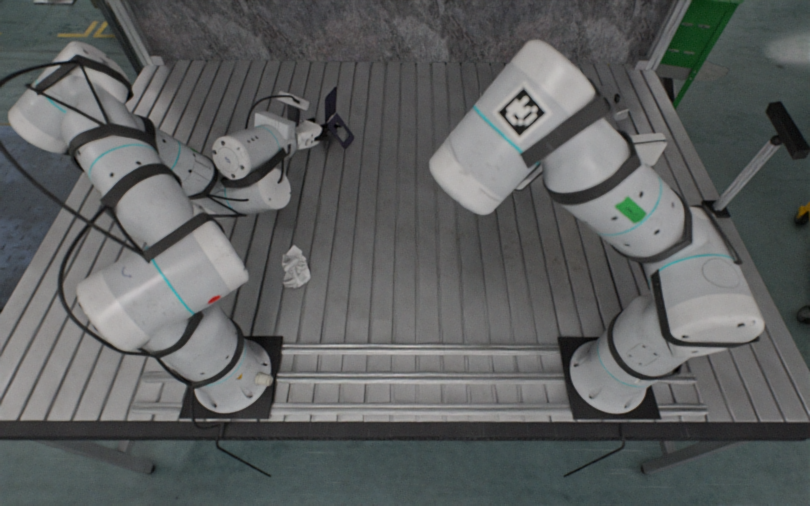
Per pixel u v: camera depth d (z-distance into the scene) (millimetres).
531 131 456
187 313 642
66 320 1055
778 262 2179
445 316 1065
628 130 1450
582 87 437
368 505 1574
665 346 685
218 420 925
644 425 931
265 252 1163
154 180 661
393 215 1238
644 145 1281
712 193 1298
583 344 1000
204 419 928
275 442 1688
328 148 1404
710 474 1642
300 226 1213
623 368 791
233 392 875
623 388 845
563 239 1198
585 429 925
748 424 934
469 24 1535
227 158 964
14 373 979
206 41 1585
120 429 915
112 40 3206
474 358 1006
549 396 960
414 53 1624
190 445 1679
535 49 443
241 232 1199
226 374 811
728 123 2763
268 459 1655
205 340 714
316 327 1045
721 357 1014
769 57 3175
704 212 671
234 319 1054
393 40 1582
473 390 965
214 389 839
